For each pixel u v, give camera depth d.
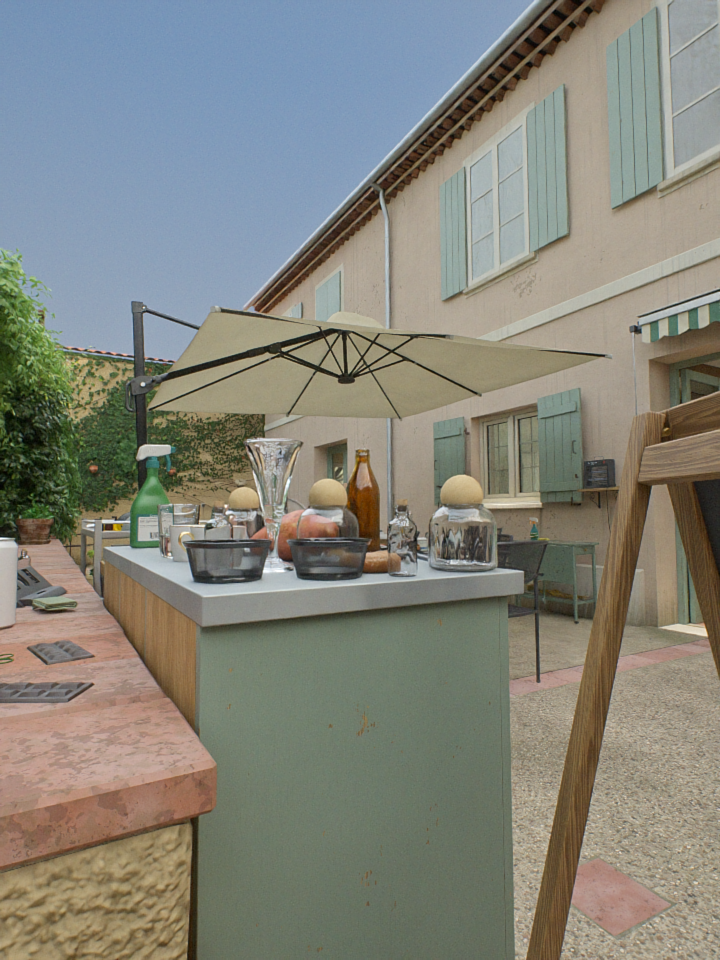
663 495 4.878
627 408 5.038
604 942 1.258
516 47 6.069
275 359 5.378
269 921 0.585
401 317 8.302
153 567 0.863
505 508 6.294
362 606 0.645
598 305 5.330
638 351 4.958
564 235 5.654
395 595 0.668
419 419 7.838
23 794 0.409
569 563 4.937
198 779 0.455
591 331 5.392
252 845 0.580
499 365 4.963
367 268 9.228
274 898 0.589
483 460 6.901
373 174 8.245
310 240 10.201
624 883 1.456
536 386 5.980
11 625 1.028
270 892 0.587
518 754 2.246
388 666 0.676
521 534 6.116
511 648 4.028
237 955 0.566
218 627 0.575
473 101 6.846
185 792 0.450
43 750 0.485
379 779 0.661
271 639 0.603
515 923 1.317
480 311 6.786
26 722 0.552
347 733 0.643
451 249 7.215
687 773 2.074
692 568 0.606
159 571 0.800
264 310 13.362
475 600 0.750
